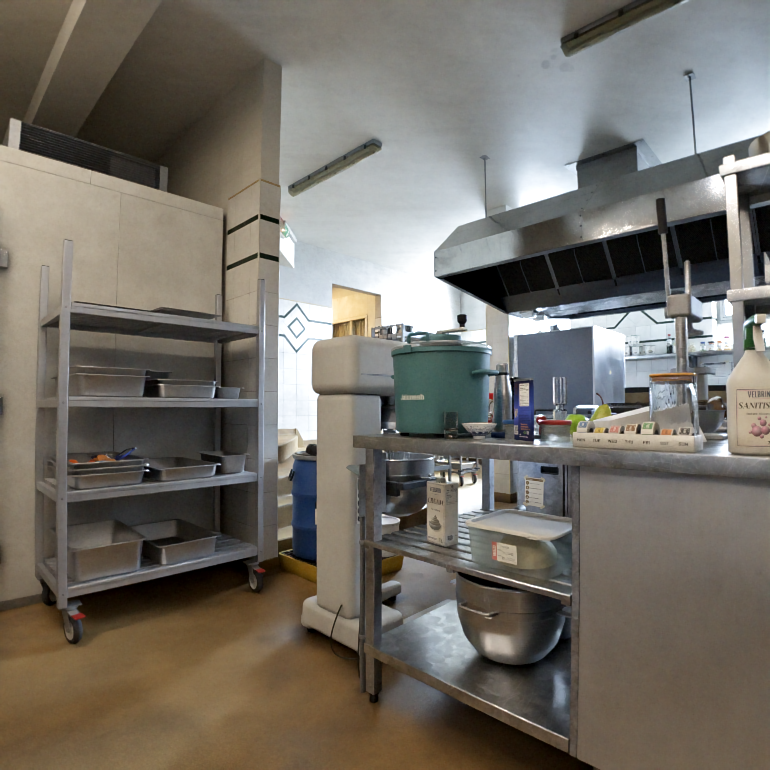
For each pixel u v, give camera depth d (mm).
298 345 6264
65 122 3185
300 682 1705
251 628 2133
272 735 1412
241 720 1481
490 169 4384
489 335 5259
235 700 1587
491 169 4384
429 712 1530
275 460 2913
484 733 1422
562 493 3393
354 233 6047
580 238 3142
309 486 2796
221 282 3118
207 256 3052
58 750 1305
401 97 3341
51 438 2417
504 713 1226
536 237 3367
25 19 2526
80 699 1557
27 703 1517
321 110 3490
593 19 2597
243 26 2666
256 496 2609
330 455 1997
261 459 2619
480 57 2931
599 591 1073
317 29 2701
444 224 5744
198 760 1295
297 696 1618
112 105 3360
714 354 5977
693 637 937
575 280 4150
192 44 2794
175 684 1673
